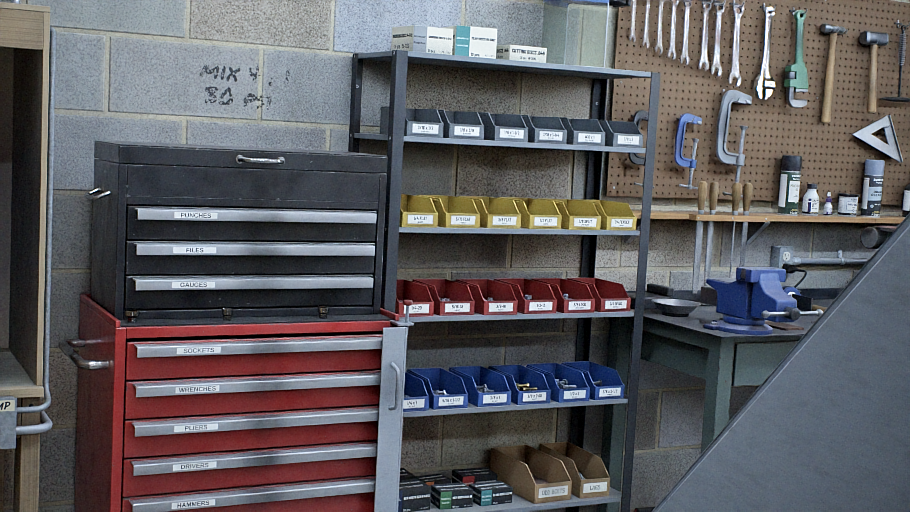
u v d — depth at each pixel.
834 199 4.264
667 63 3.876
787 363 0.685
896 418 0.595
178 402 2.777
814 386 0.644
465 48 3.297
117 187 2.747
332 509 2.984
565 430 3.890
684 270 4.038
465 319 3.331
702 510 0.726
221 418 2.816
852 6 4.200
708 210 4.051
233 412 2.840
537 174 3.733
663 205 3.969
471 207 3.358
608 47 3.798
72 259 3.132
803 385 0.651
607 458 3.890
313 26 3.354
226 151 2.845
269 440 2.889
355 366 2.968
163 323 2.762
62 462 3.179
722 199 4.072
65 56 3.067
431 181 3.573
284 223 2.930
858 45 4.234
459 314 3.326
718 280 3.518
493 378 3.519
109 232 2.823
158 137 3.196
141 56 3.153
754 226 4.082
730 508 0.703
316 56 3.368
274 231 2.921
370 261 3.045
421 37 3.217
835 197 4.265
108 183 2.834
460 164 3.609
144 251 2.751
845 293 0.646
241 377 2.840
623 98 3.815
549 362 3.832
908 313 0.589
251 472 2.877
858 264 4.387
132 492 2.753
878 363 0.605
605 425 3.901
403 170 3.527
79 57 3.082
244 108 3.292
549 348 3.826
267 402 2.875
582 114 3.783
